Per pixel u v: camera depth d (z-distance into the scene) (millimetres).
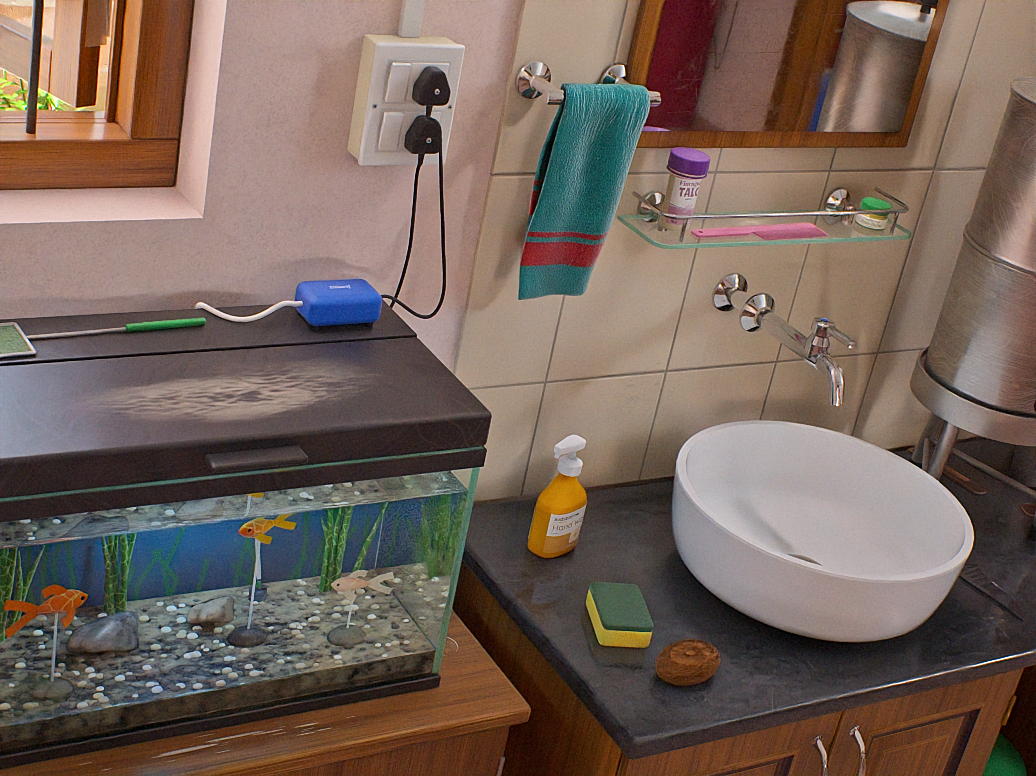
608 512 2321
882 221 2267
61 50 1931
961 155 2428
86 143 1864
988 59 2361
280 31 1815
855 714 2088
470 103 1980
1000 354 2278
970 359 2306
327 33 1844
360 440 1697
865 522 2347
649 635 2031
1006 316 2257
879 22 2202
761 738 2012
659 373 2337
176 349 1764
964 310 2306
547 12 1963
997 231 2242
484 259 2091
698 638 2081
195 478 1626
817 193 2321
